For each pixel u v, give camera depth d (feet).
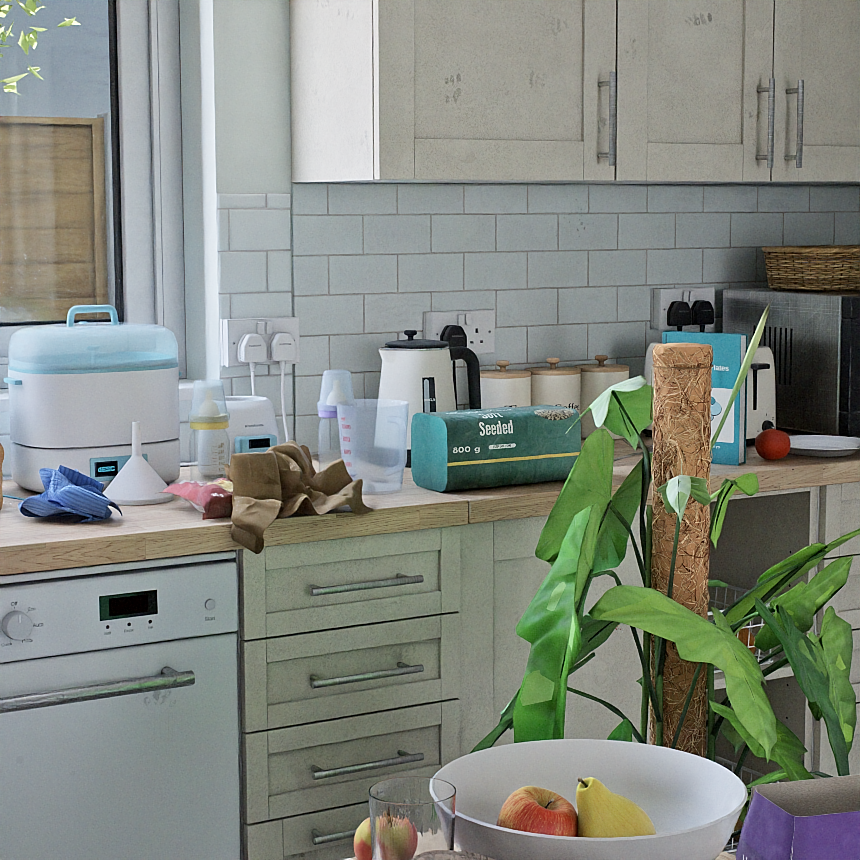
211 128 10.790
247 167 10.882
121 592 8.643
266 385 11.077
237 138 10.830
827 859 3.269
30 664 8.460
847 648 7.824
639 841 5.026
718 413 10.743
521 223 11.892
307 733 9.232
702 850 5.168
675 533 7.317
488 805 5.762
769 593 8.365
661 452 7.523
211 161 10.821
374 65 10.077
